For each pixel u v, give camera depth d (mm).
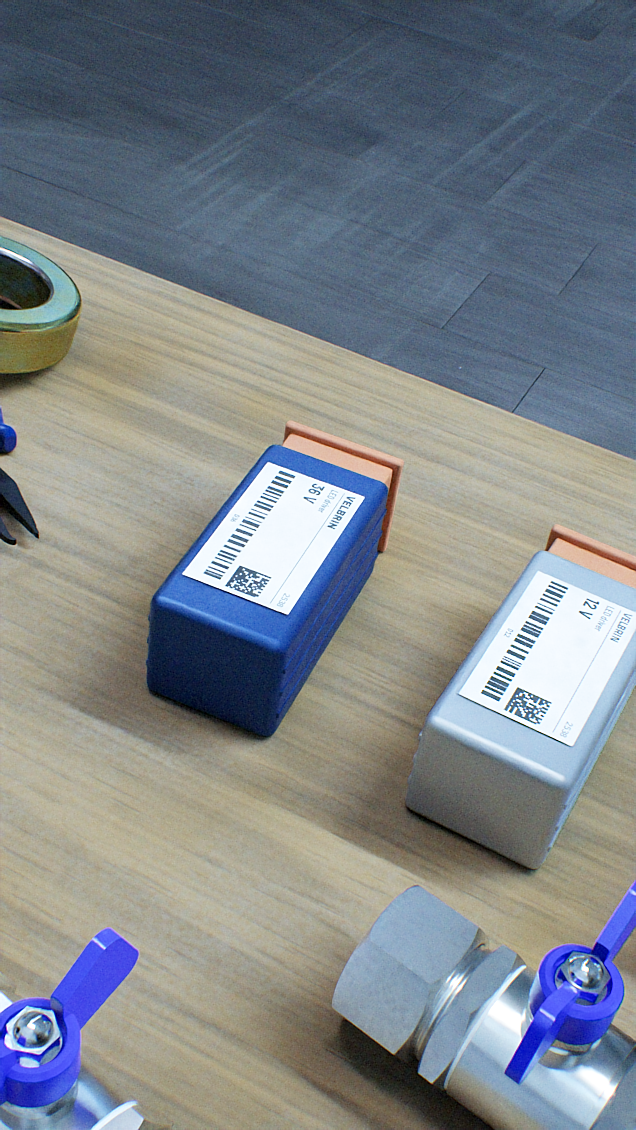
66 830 330
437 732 322
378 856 334
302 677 361
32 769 342
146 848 329
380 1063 296
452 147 2370
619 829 348
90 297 493
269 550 357
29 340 437
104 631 378
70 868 323
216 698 353
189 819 336
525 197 2270
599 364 1943
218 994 304
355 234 2129
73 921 313
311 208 2172
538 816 322
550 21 2813
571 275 2108
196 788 343
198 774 346
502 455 452
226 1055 294
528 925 325
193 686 354
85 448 433
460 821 336
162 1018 299
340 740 359
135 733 354
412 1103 291
